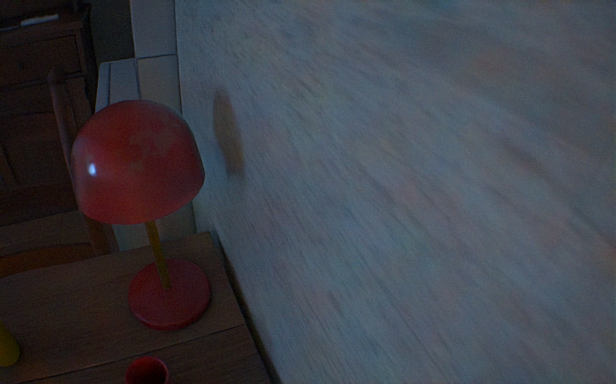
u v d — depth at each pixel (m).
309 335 0.252
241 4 0.238
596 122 0.060
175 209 0.290
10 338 0.318
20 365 0.324
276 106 0.217
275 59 0.203
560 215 0.072
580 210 0.067
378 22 0.116
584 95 0.061
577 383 0.071
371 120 0.133
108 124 0.258
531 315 0.084
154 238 0.364
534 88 0.072
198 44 0.406
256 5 0.213
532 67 0.071
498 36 0.077
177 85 0.629
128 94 0.956
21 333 0.355
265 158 0.257
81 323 0.384
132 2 0.503
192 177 0.301
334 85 0.152
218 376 0.362
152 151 0.262
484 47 0.081
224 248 0.515
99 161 0.249
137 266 0.464
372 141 0.136
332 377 0.228
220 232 0.517
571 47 0.061
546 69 0.068
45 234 1.433
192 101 0.523
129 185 0.258
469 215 0.099
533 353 0.084
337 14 0.136
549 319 0.078
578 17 0.057
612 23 0.051
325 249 0.196
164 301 0.407
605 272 0.063
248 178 0.310
